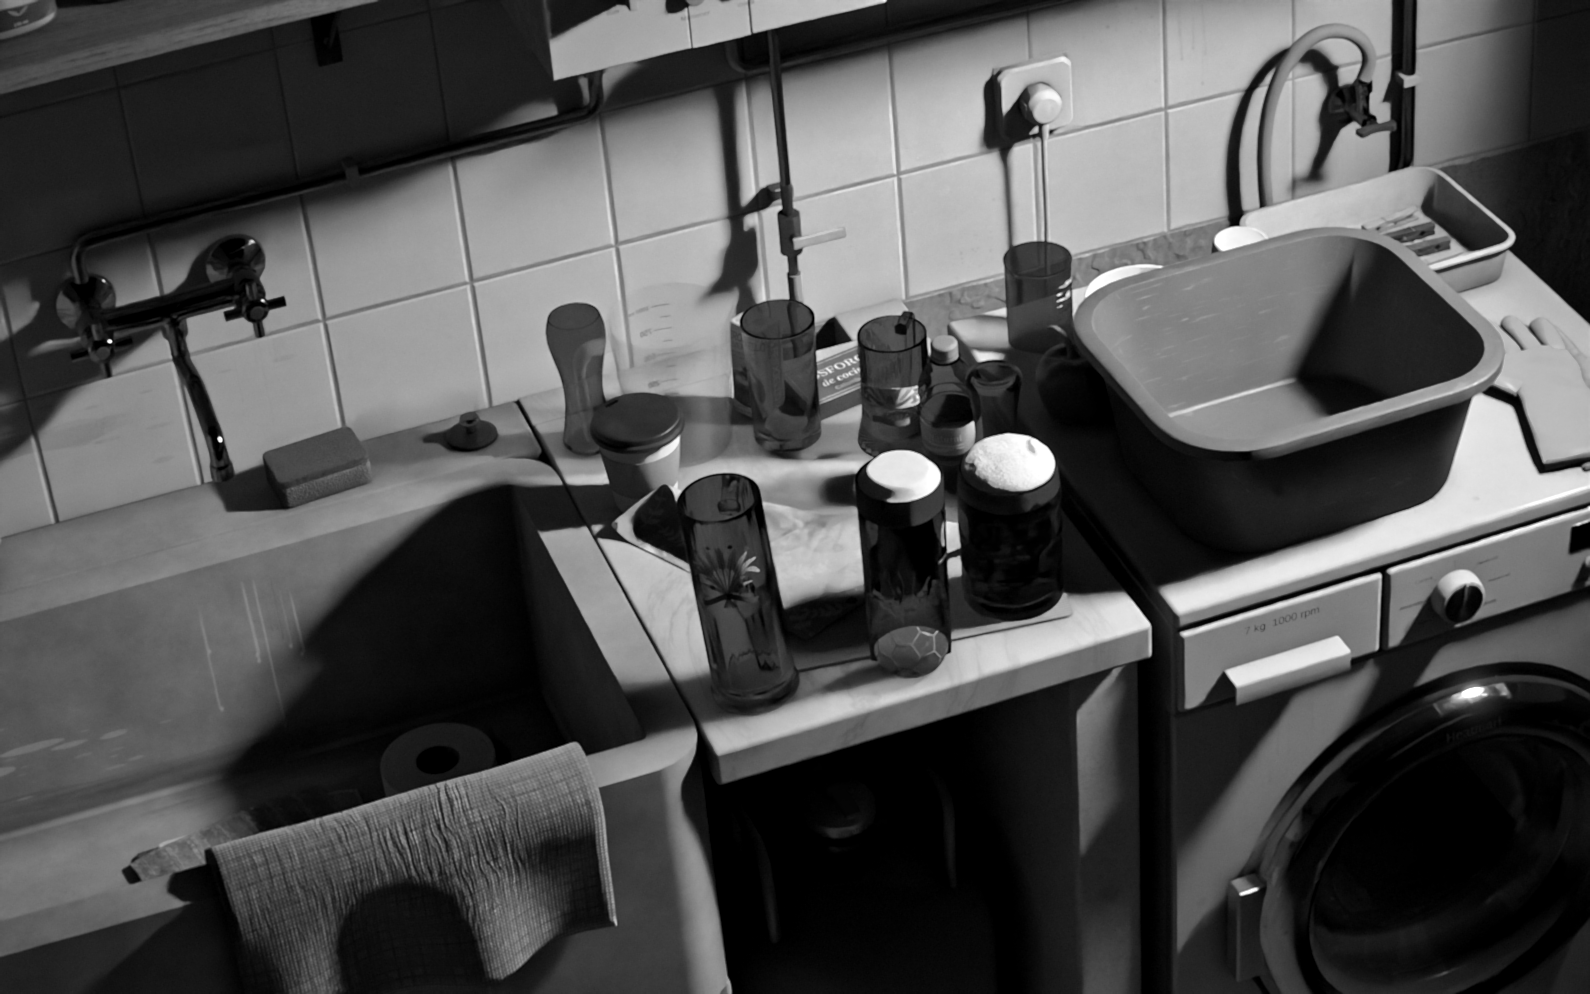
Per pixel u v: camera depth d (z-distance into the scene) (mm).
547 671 3264
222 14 2736
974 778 3333
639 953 2899
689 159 3211
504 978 2808
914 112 3273
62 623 3068
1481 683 3095
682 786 2818
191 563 3095
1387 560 2987
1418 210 3441
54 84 2929
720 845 3711
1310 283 3175
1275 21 3366
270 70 3000
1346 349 3198
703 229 3261
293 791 3202
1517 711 3097
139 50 2723
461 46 3057
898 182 3312
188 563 3096
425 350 3223
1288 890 3118
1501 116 3539
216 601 3117
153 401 3145
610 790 2785
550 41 2835
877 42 3190
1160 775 3079
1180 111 3386
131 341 2985
